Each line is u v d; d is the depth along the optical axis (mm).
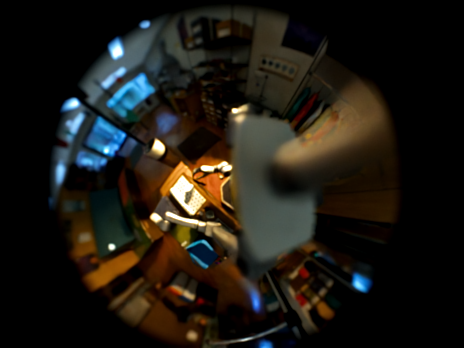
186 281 791
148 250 847
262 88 559
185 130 1779
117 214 701
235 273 1061
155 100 2041
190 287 686
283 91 458
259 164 112
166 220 367
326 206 492
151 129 1944
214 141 1663
